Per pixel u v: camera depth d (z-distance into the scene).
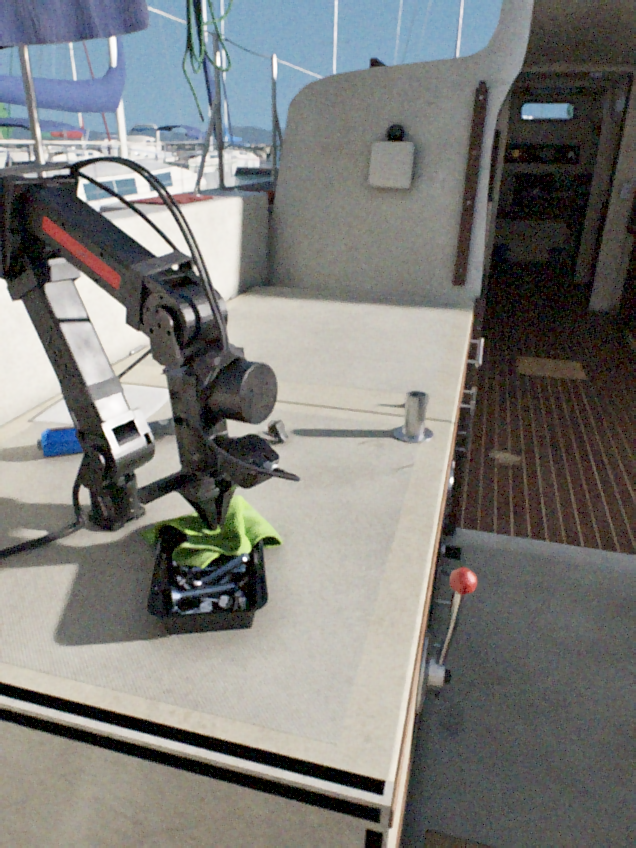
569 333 4.891
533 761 1.457
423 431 1.057
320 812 0.489
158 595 0.629
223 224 1.872
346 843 0.497
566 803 1.364
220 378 0.597
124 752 0.526
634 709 1.598
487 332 4.875
